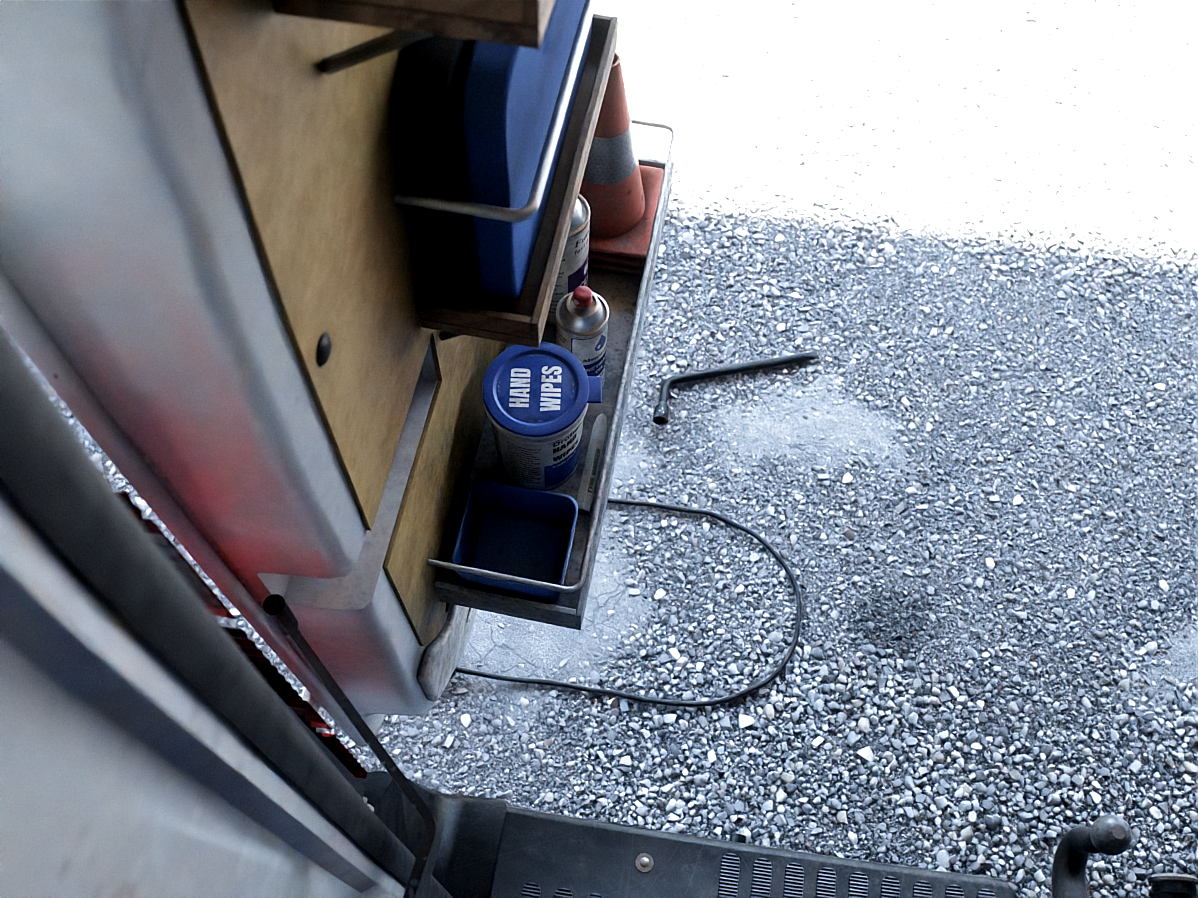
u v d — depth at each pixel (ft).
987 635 6.018
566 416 3.269
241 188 1.467
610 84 3.460
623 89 3.516
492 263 2.420
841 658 5.967
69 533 0.759
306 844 1.692
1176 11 8.581
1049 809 5.511
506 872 4.087
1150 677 5.848
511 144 2.112
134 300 1.505
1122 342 6.951
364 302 2.117
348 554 2.388
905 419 6.710
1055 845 5.449
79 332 1.567
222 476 1.979
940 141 7.864
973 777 5.615
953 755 5.671
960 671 5.925
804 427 6.704
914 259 7.348
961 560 6.248
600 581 6.243
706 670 5.982
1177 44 8.369
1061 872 4.494
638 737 5.817
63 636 0.805
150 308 1.520
